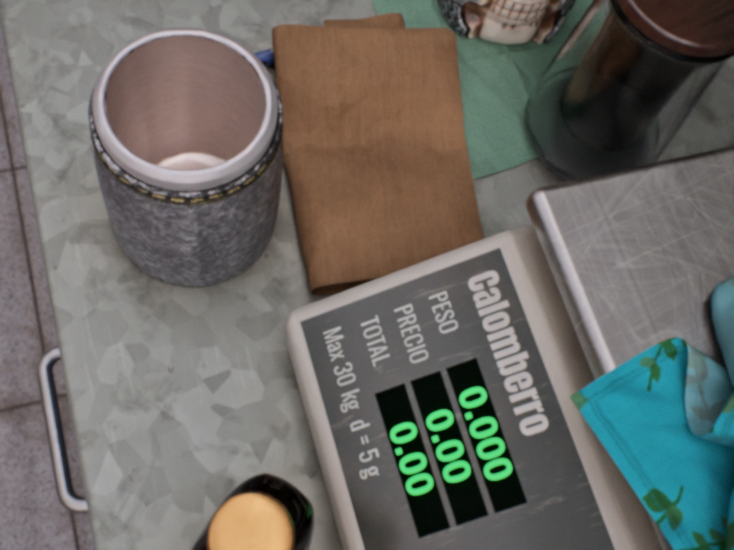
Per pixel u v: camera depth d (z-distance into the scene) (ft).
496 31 1.877
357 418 1.383
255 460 1.500
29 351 4.352
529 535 1.274
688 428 1.211
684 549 1.143
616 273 1.296
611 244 1.315
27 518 4.047
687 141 1.895
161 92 1.488
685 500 1.169
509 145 1.822
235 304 1.606
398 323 1.411
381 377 1.393
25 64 1.743
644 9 1.400
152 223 1.381
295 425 1.533
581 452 1.291
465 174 1.703
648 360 1.241
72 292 1.572
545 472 1.293
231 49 1.380
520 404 1.329
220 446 1.501
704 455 1.198
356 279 1.573
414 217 1.613
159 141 1.609
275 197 1.496
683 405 1.223
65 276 1.582
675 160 1.396
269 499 1.031
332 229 1.607
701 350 1.266
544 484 1.289
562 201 1.333
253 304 1.610
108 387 1.514
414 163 1.714
